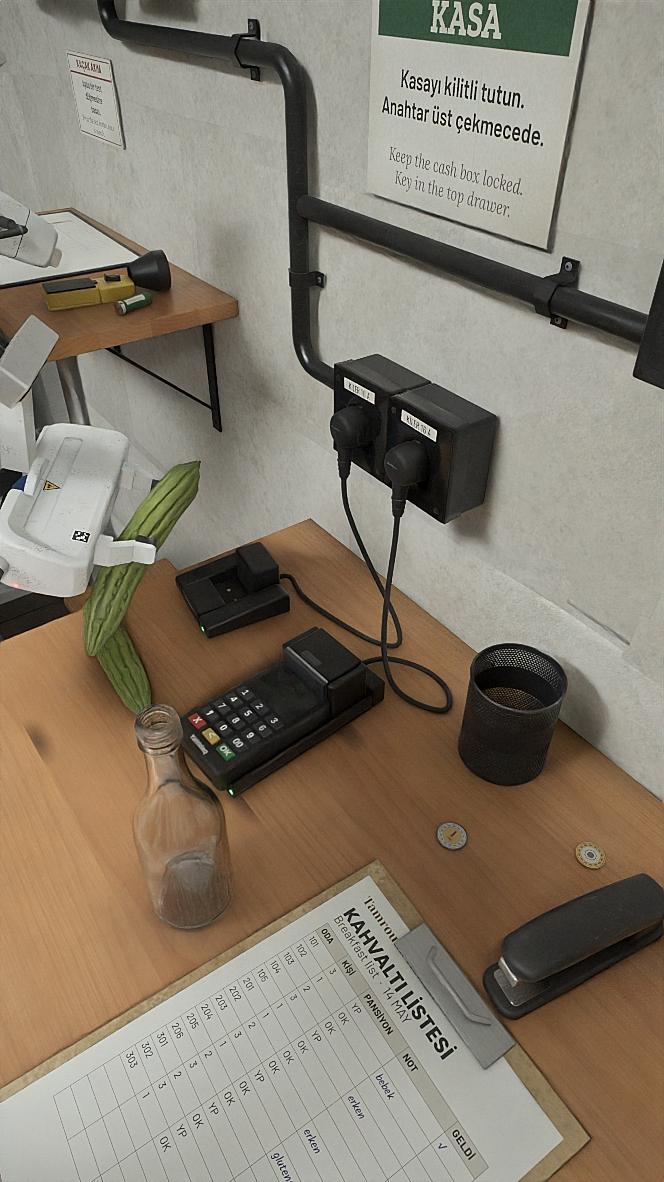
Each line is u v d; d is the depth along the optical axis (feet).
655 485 1.844
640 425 1.815
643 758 2.228
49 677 2.568
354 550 3.144
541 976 1.658
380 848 2.084
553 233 1.814
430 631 2.753
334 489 3.082
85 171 3.908
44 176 4.412
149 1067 1.662
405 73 1.962
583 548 2.109
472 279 1.954
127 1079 1.644
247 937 1.895
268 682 2.391
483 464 2.237
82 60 3.427
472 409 2.184
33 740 2.363
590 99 1.615
